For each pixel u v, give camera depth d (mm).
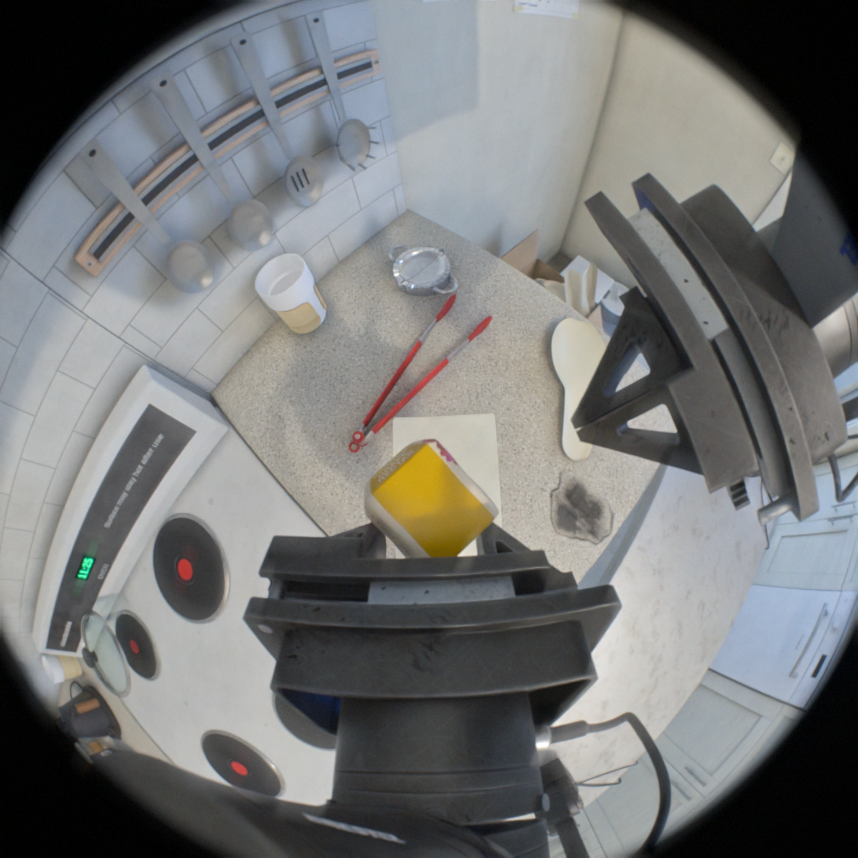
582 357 491
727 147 489
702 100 403
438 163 551
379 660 73
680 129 581
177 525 478
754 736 379
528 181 845
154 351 375
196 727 386
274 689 67
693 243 61
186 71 125
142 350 355
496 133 575
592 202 77
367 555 112
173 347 402
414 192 577
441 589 91
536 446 472
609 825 511
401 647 76
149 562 473
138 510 418
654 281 71
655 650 505
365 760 53
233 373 535
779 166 358
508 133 598
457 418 487
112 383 336
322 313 530
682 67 336
